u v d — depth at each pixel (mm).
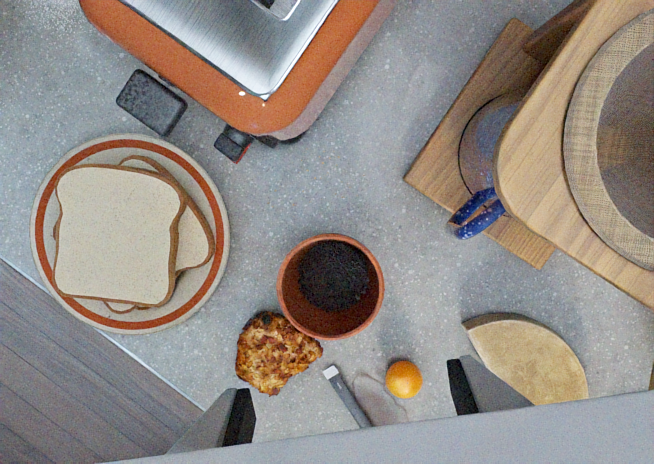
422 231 575
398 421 595
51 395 1586
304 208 579
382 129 568
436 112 564
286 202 579
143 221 541
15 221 595
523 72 541
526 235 555
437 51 558
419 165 553
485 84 543
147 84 417
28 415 1595
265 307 591
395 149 569
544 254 556
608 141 367
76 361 1573
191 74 394
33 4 573
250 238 585
